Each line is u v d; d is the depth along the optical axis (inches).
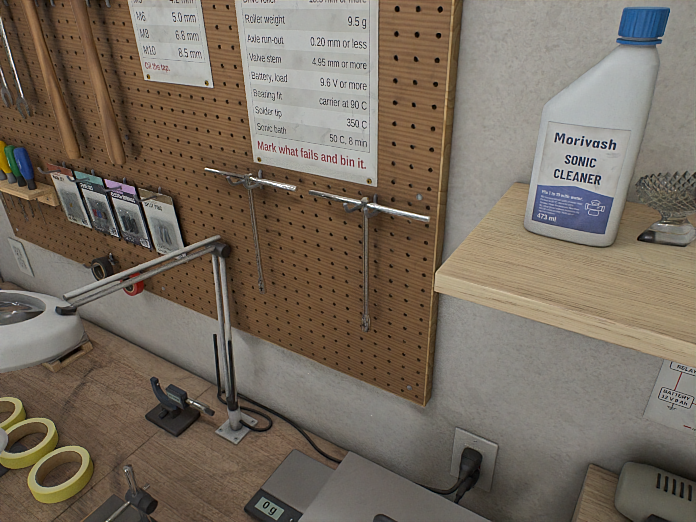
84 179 39.60
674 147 19.26
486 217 19.70
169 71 30.64
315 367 37.33
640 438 25.45
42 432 41.68
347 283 30.46
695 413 23.29
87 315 55.26
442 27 21.00
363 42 23.11
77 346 49.66
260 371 41.56
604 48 19.09
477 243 17.83
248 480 37.35
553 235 17.83
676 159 19.40
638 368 23.89
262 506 34.62
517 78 21.19
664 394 23.70
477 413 30.66
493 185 23.80
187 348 46.47
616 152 15.64
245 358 41.92
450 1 20.40
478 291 15.59
